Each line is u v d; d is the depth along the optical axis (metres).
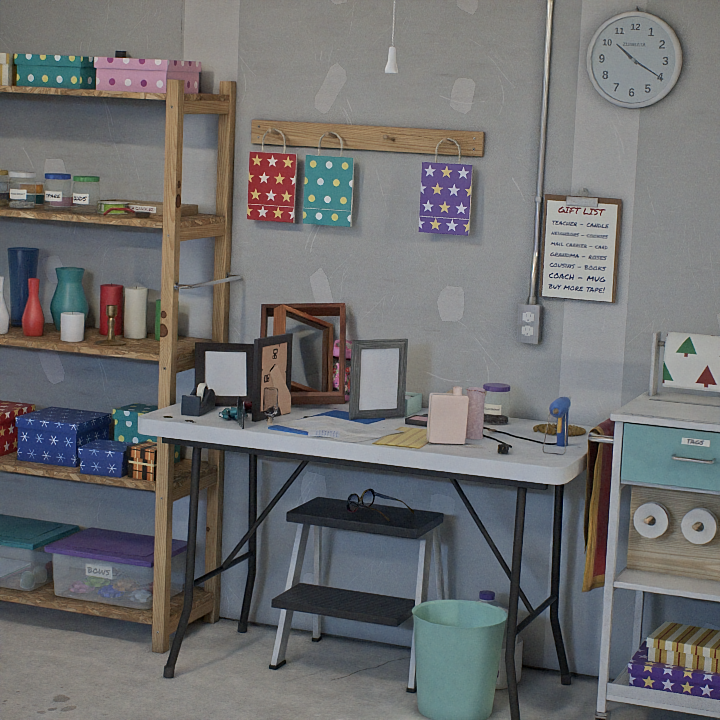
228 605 5.773
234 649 5.507
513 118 5.245
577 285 5.215
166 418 5.106
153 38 5.624
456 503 5.453
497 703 5.129
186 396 5.152
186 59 5.592
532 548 5.384
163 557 5.396
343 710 5.020
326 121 5.452
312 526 5.633
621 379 5.225
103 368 5.830
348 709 5.030
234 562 5.465
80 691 5.082
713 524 4.724
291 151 5.505
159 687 5.142
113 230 5.756
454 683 4.924
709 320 5.113
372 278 5.461
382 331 5.471
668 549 4.837
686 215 5.100
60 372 5.888
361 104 5.406
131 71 5.293
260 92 5.518
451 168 5.268
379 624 5.592
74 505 5.931
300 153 5.495
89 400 5.863
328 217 5.421
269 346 5.132
